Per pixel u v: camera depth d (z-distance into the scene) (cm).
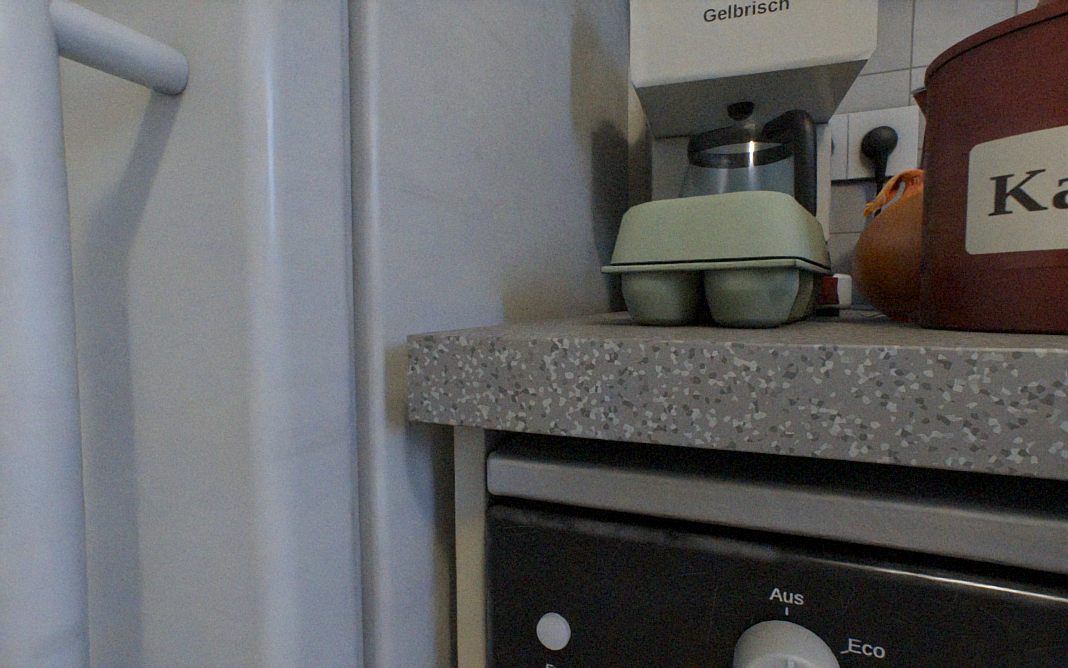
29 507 16.3
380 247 26.2
